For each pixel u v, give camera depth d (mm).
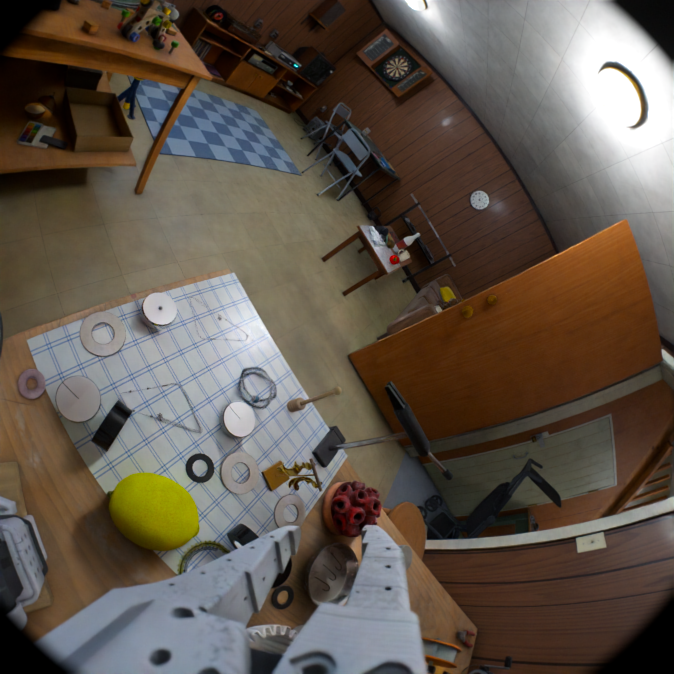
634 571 357
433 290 3160
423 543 903
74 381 199
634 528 468
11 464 123
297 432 415
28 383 169
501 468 1806
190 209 1399
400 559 60
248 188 1907
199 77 735
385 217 3793
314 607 280
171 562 201
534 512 1758
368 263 3017
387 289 3122
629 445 1197
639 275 877
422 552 874
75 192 860
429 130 3008
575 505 1532
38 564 77
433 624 415
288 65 2490
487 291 1366
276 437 382
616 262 936
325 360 1789
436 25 1478
